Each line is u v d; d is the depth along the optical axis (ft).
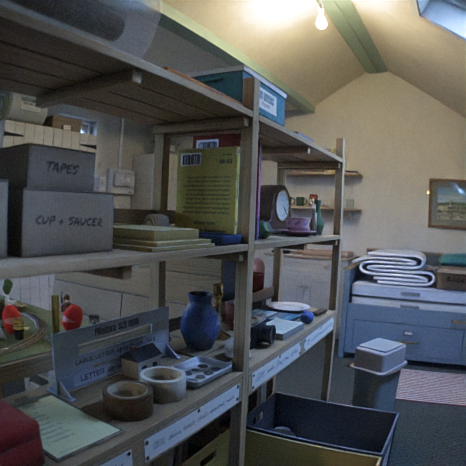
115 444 2.128
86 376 2.897
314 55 10.791
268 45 9.488
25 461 1.689
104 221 2.301
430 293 9.837
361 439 5.673
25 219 1.837
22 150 1.932
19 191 1.826
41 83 2.297
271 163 14.791
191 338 3.907
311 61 11.039
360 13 8.747
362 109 13.194
